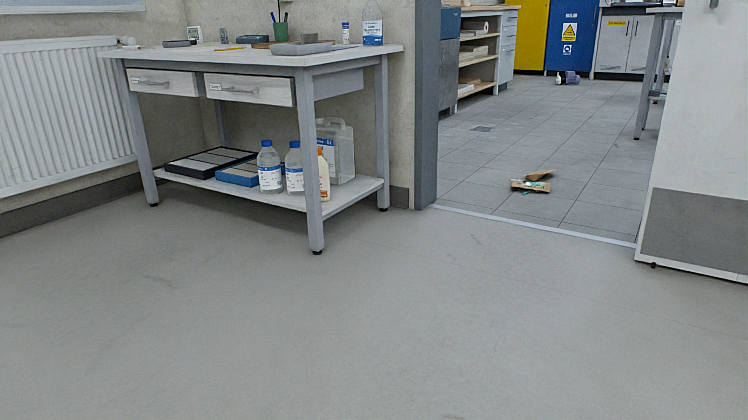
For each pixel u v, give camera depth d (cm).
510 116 424.4
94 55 222.9
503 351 135.1
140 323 151.5
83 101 222.5
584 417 112.7
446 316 151.1
